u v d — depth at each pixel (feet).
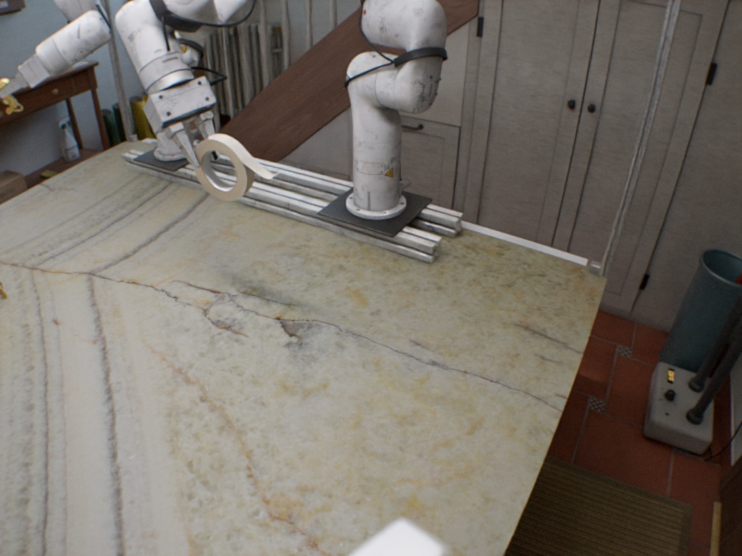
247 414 2.256
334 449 2.118
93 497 1.855
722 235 5.121
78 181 4.259
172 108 2.142
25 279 3.053
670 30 2.161
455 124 6.099
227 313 2.812
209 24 2.082
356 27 5.944
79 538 1.699
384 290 2.990
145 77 2.105
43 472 1.920
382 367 2.503
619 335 6.117
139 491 1.902
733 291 4.572
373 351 2.591
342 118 6.840
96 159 4.658
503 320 2.785
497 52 5.319
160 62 2.078
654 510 4.155
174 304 2.869
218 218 3.656
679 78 4.501
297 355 2.562
